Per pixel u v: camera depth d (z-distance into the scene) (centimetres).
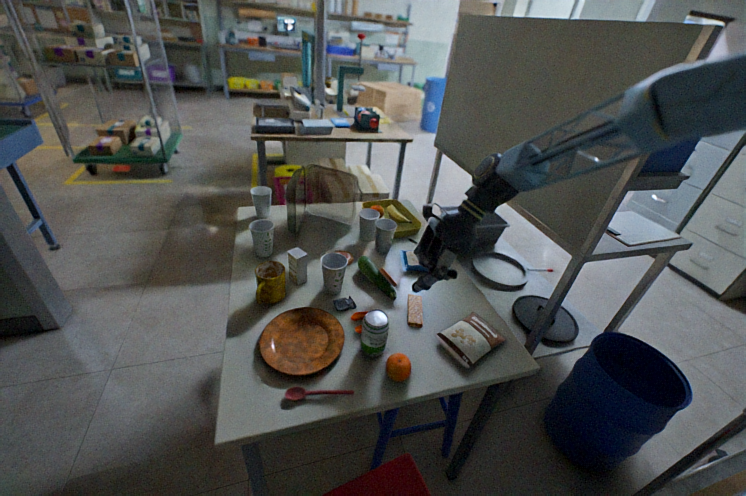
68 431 126.9
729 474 115.6
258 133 199.8
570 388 132.7
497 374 82.2
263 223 110.7
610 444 122.1
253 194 124.4
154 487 115.3
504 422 148.3
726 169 236.0
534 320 164.5
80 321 168.8
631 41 92.2
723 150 232.5
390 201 149.3
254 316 89.3
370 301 98.8
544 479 130.7
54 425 128.1
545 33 119.9
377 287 104.4
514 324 163.2
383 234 114.5
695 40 78.6
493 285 186.9
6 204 136.6
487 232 214.6
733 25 478.3
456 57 176.0
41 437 124.2
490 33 148.6
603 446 124.0
